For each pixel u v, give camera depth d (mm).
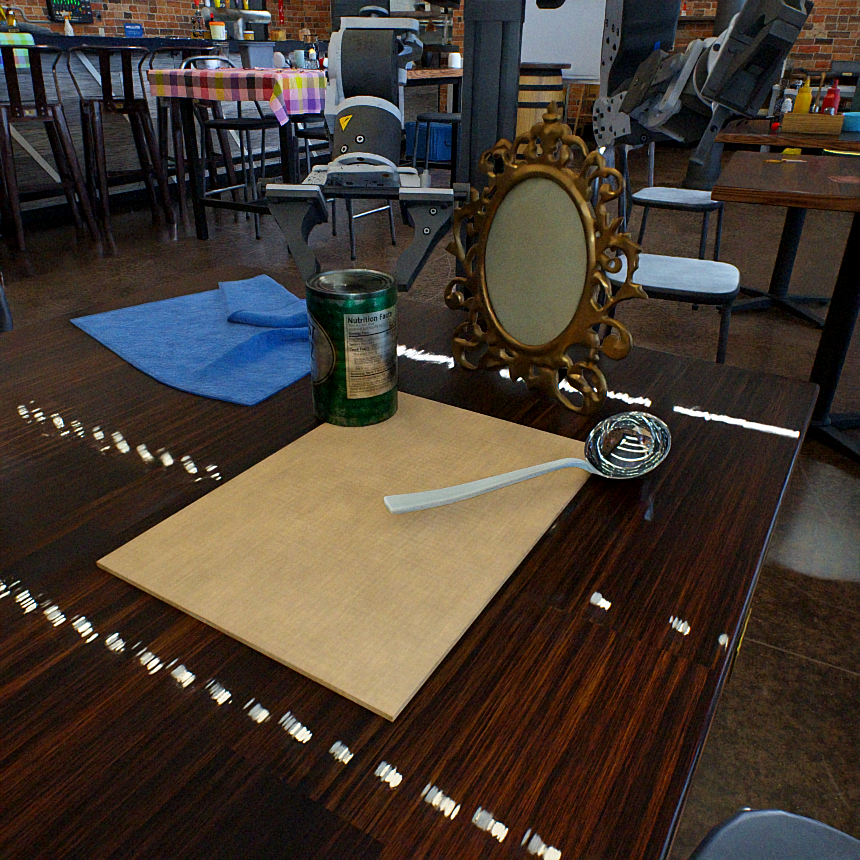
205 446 561
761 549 456
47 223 4666
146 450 554
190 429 585
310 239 4386
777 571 1638
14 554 439
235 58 5931
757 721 1269
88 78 4820
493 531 461
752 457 558
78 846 280
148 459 542
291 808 296
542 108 6527
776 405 641
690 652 376
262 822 290
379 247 4236
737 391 667
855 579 1617
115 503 490
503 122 832
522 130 6603
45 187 4027
